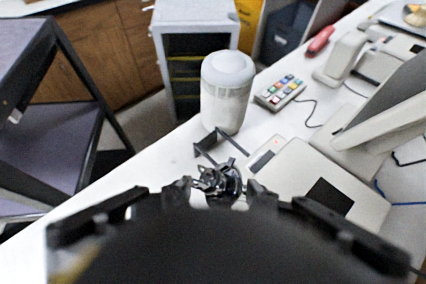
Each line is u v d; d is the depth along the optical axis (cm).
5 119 44.9
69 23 109.8
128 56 146.4
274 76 69.5
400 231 41.7
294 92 62.2
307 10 191.7
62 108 92.4
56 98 130.5
